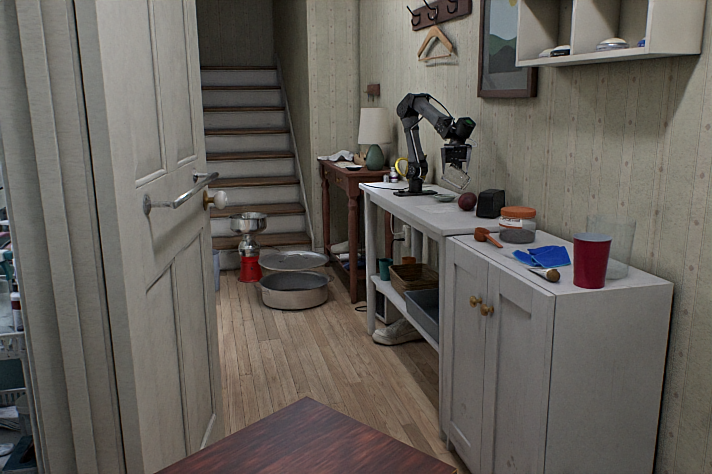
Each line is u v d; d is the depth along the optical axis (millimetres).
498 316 1631
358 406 2436
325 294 3648
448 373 2018
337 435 1133
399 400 2480
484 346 1728
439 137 2903
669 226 1478
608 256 1408
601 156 1716
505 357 1622
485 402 1746
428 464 1045
